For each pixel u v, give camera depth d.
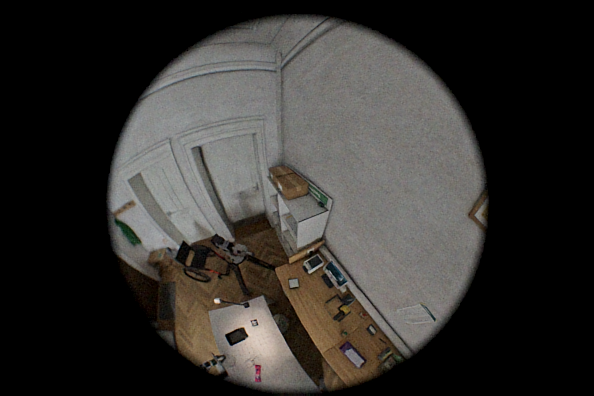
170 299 0.885
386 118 0.344
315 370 0.495
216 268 1.710
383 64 0.184
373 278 0.674
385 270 0.566
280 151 1.543
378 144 0.444
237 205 2.242
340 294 0.864
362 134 0.501
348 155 0.647
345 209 0.828
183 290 1.150
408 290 0.387
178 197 1.426
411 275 0.383
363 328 0.551
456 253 0.163
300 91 0.767
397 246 0.476
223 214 2.011
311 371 0.485
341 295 0.854
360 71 0.296
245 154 1.742
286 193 1.055
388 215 0.509
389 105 0.297
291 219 1.323
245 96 0.950
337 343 0.482
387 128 0.365
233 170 1.789
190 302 1.033
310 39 0.303
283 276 1.030
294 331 1.027
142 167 0.601
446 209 0.218
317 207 1.009
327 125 0.699
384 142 0.410
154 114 0.415
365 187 0.611
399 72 0.160
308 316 0.712
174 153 0.863
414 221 0.371
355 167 0.632
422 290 0.298
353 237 0.817
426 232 0.315
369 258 0.695
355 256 0.837
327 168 0.875
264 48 0.526
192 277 1.318
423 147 0.253
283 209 1.369
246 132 1.252
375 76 0.258
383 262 0.579
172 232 1.453
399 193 0.424
